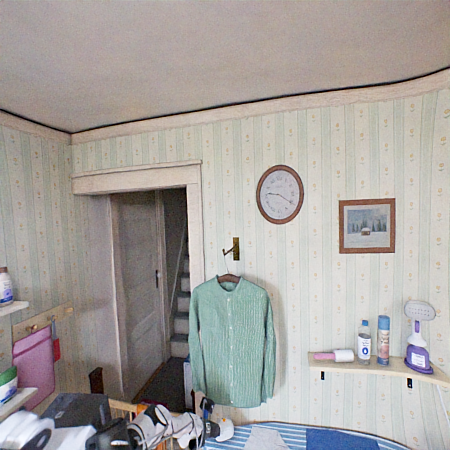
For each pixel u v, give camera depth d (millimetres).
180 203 3770
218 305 1376
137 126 1666
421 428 1374
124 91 1266
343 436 1395
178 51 972
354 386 1444
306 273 1472
